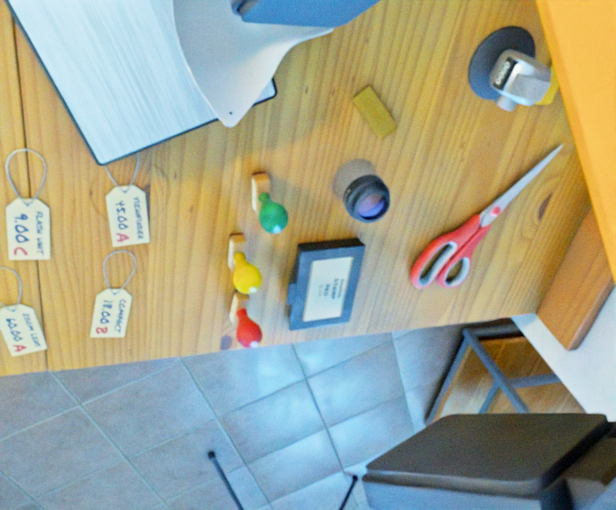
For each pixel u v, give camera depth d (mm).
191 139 527
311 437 2244
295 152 568
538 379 2008
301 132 558
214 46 442
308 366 2000
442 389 2279
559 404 2147
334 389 2117
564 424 115
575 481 97
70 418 1796
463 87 585
